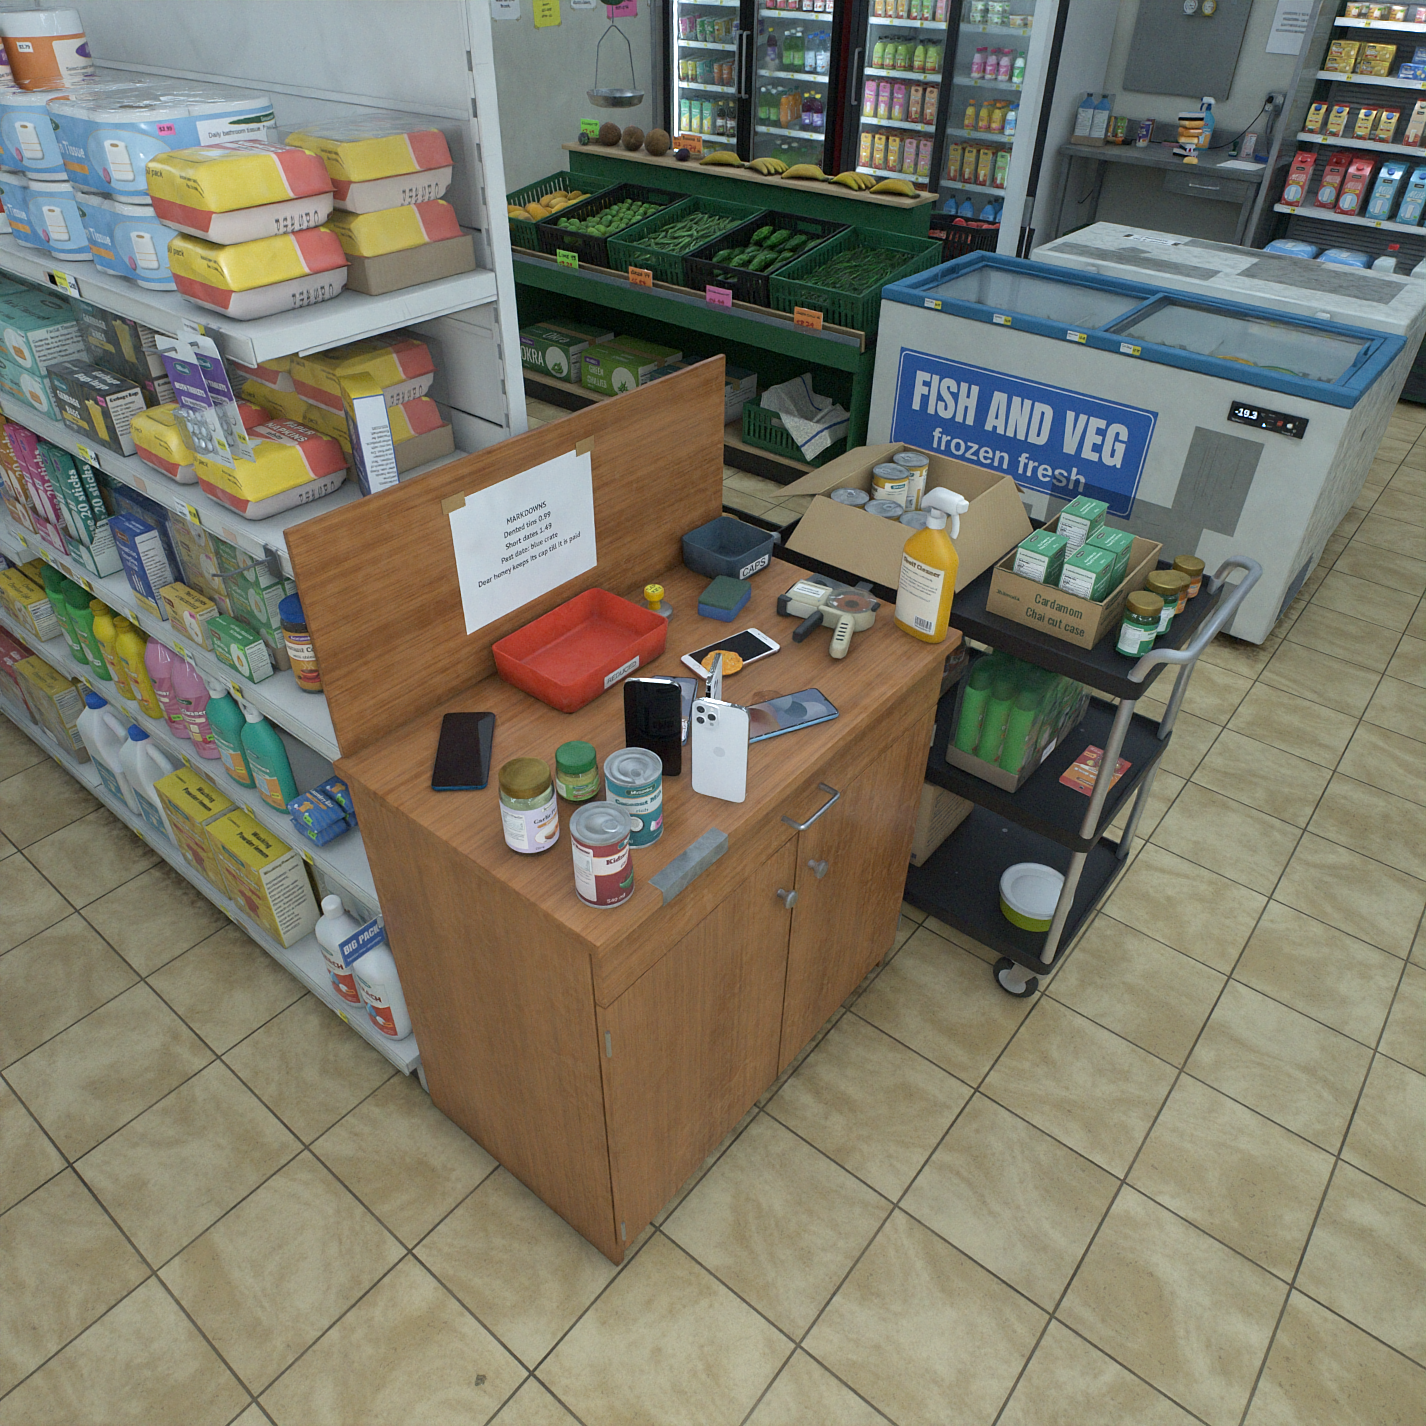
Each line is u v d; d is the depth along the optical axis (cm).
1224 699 313.4
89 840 258.8
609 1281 177.1
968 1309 174.2
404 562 143.3
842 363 373.3
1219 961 234.0
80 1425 157.9
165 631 182.0
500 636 164.2
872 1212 187.4
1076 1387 164.8
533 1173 183.7
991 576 199.3
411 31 130.6
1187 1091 207.6
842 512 195.3
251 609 169.6
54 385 164.8
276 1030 215.9
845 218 416.8
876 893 202.7
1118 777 206.7
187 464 148.8
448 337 154.5
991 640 182.4
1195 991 227.3
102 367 168.2
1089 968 232.0
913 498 215.8
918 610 173.2
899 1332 171.2
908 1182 192.0
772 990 178.8
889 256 400.6
